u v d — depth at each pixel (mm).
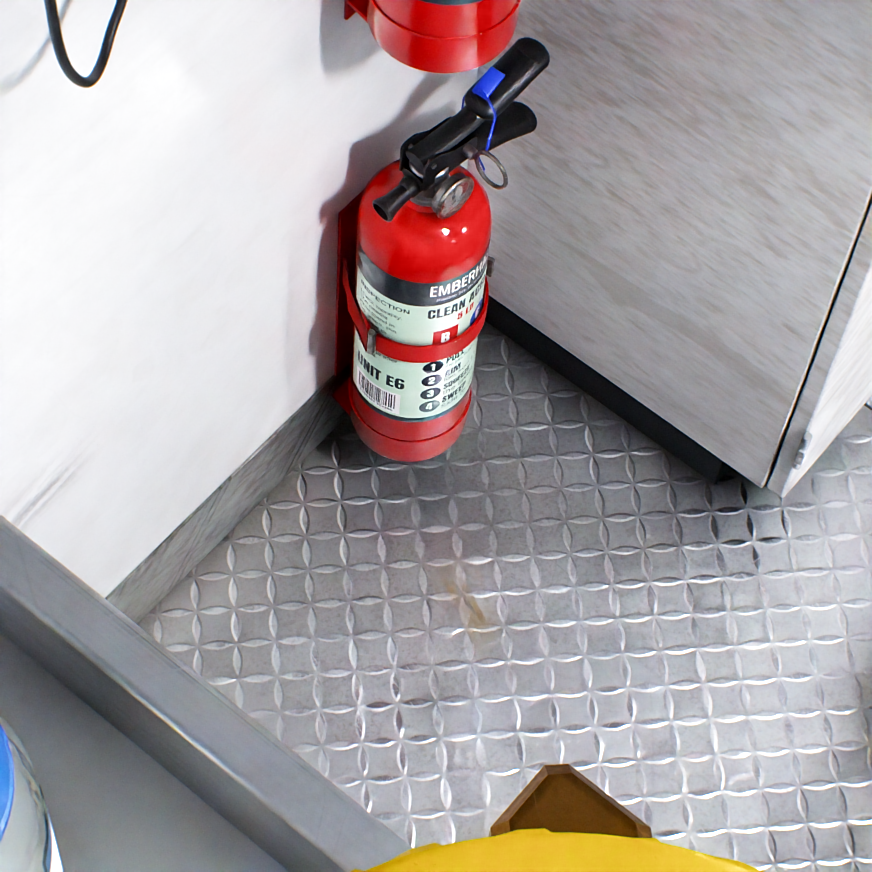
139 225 1482
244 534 1957
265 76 1501
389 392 1832
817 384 1780
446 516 1977
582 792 517
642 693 1902
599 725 1885
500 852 234
